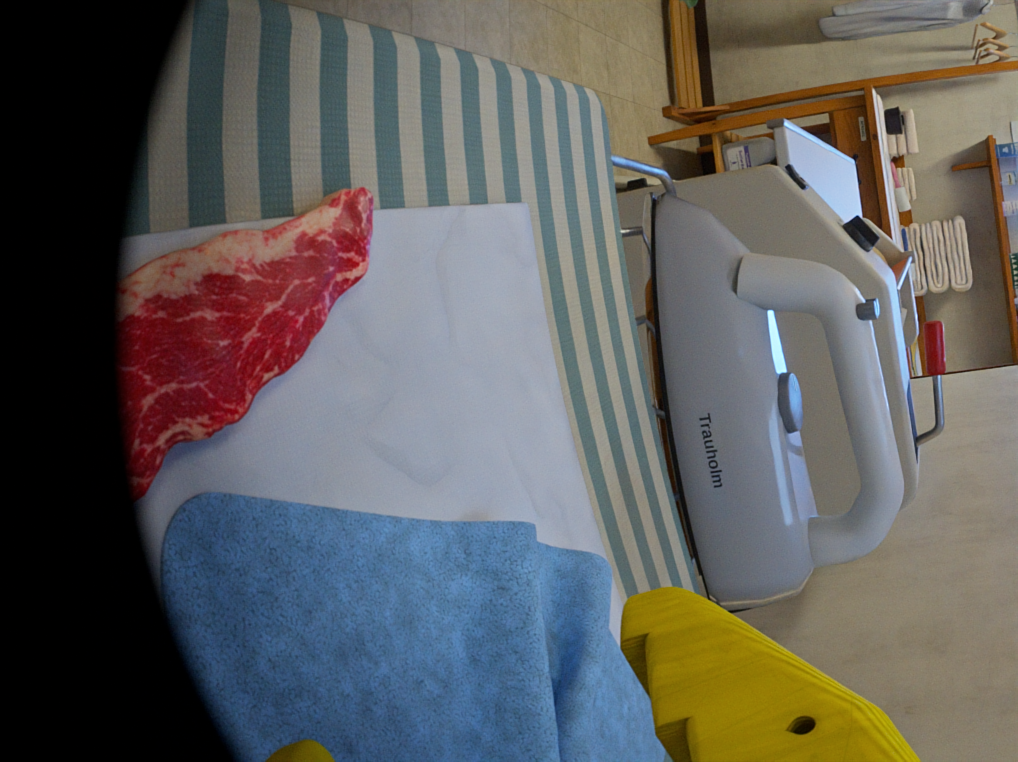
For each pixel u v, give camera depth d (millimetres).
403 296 190
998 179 3188
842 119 2647
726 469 450
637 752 280
